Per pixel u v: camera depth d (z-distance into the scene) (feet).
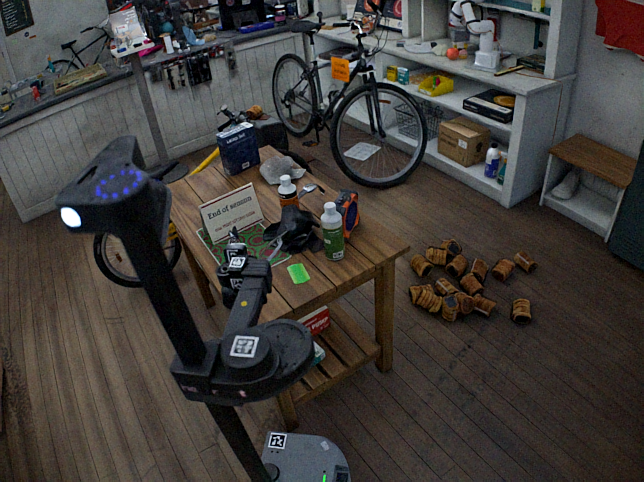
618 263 7.267
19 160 9.626
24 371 6.520
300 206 5.432
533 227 8.333
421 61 9.029
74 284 8.258
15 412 5.841
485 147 9.670
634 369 5.519
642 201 6.311
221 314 7.316
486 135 9.470
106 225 1.647
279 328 2.663
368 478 4.925
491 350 6.210
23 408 5.911
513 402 5.487
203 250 4.923
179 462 5.241
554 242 7.918
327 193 5.607
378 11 7.761
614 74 7.182
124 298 7.820
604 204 8.237
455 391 5.753
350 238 4.846
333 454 4.716
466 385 5.805
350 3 12.934
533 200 9.042
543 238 8.042
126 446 5.434
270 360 2.317
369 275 4.788
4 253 9.414
